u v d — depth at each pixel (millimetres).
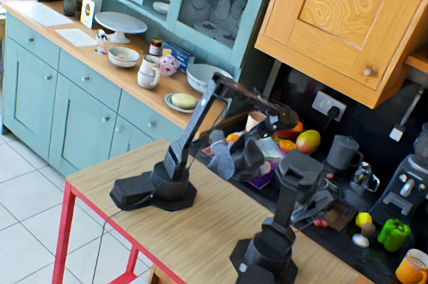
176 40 2547
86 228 2556
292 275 1379
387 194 1802
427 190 1675
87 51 2344
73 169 2658
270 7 1793
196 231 1437
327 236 1602
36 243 2374
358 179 1883
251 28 1891
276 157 1927
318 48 1723
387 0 1533
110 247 2489
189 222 1463
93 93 2360
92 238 2507
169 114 2048
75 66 2387
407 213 1775
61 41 2363
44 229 2467
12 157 2885
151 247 1328
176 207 1493
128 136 2290
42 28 2430
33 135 2814
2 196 2584
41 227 2473
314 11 1700
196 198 1575
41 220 2514
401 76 1783
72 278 2255
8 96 2862
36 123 2771
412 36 1549
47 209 2597
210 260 1350
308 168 1094
